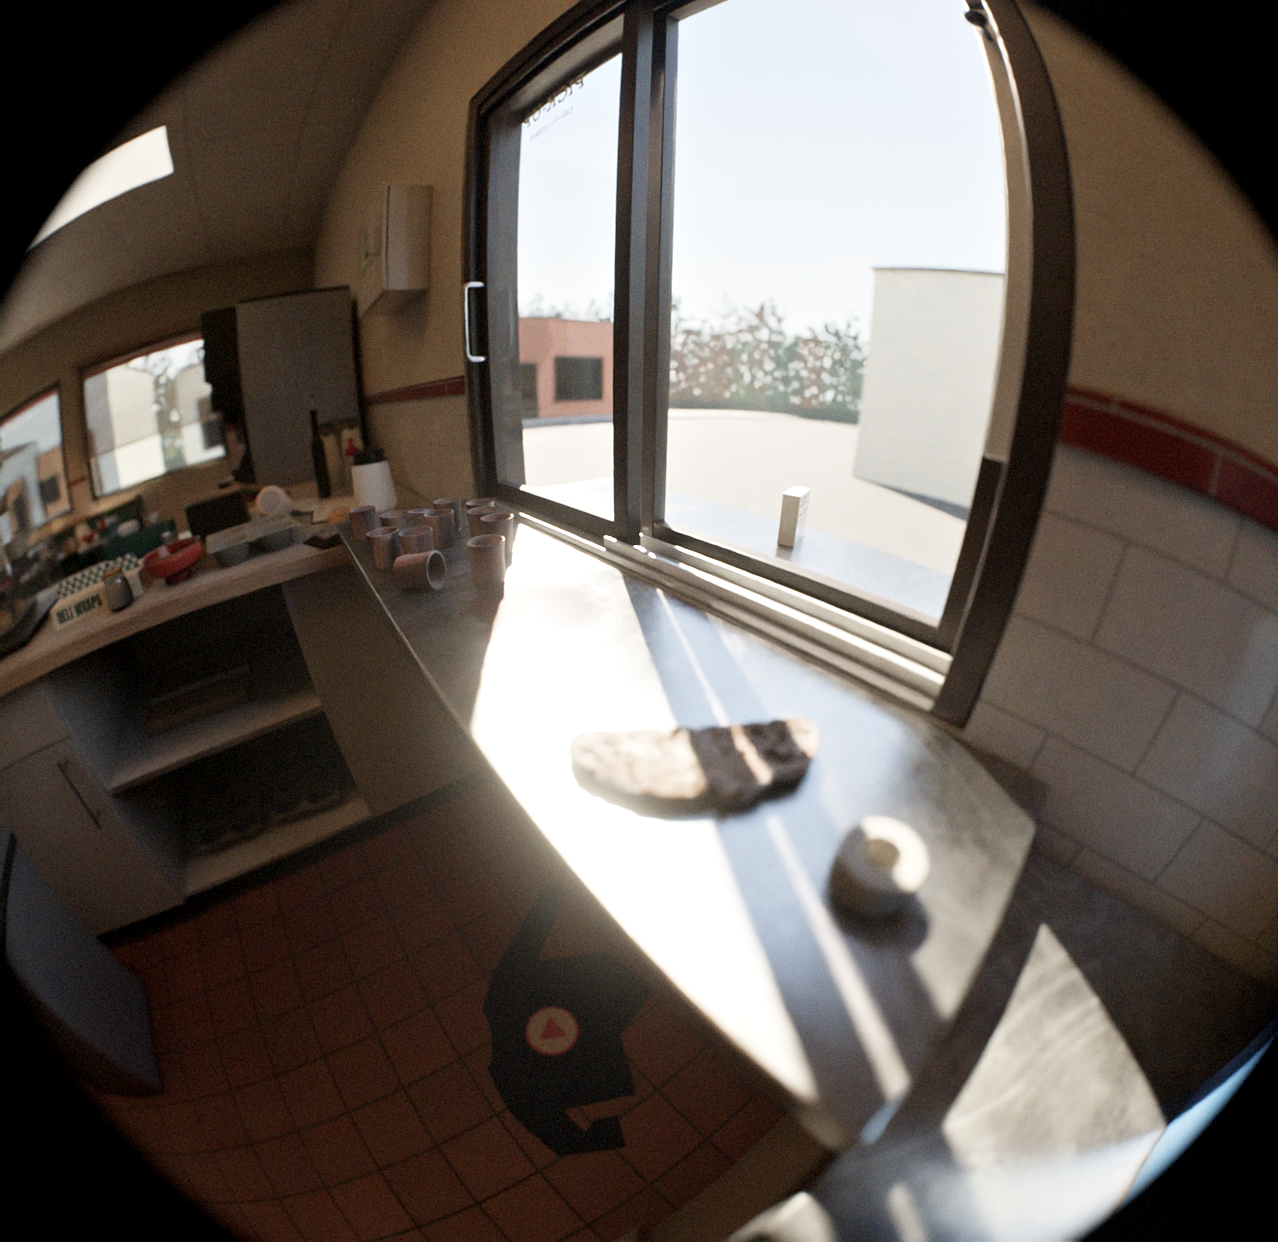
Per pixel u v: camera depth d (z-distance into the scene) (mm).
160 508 2672
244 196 1434
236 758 1263
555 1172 564
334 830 1140
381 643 1078
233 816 1055
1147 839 230
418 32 625
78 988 315
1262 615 145
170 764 764
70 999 260
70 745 542
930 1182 113
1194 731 197
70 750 543
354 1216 352
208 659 1086
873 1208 108
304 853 1145
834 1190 122
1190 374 147
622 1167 586
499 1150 590
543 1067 768
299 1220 273
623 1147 625
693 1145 631
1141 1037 135
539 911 1118
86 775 581
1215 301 108
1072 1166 82
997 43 111
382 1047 742
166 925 806
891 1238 88
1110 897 239
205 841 973
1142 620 219
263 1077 572
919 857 222
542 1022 861
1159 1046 120
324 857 1172
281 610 1388
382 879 1145
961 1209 91
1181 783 207
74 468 1918
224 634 1263
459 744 1346
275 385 1440
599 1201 515
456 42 522
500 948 1017
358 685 1070
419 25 609
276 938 909
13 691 400
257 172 1252
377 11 461
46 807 482
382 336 1314
